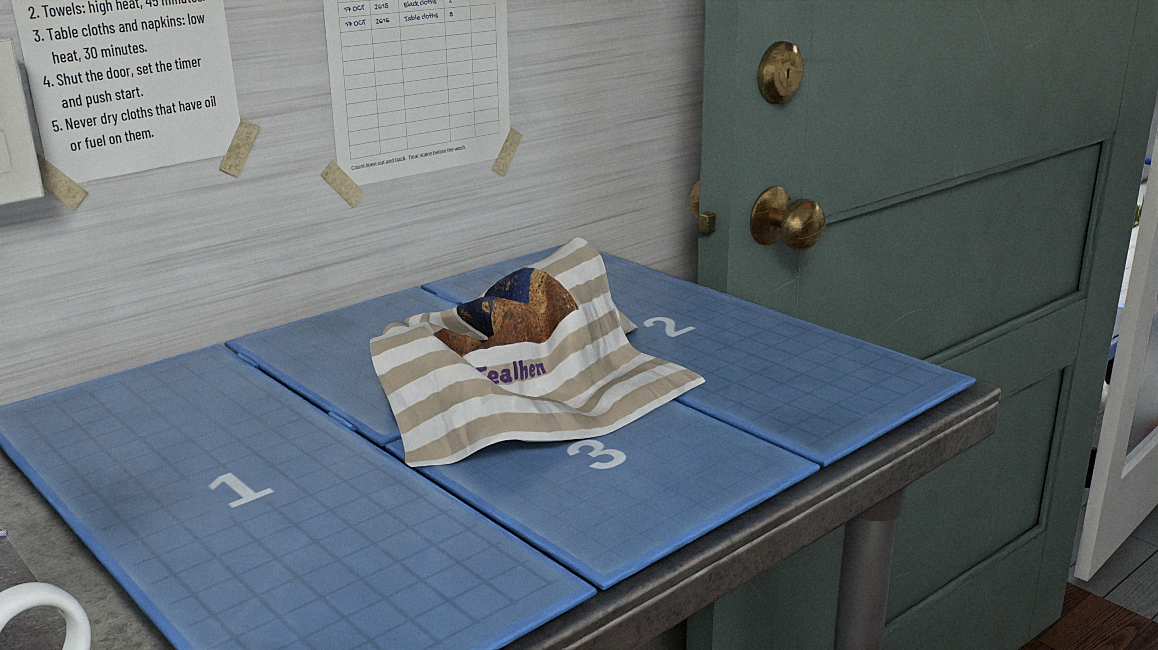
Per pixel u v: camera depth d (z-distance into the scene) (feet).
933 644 5.634
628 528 2.212
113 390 2.841
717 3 3.518
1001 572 5.904
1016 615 6.196
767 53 3.579
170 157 2.988
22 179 2.639
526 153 3.803
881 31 3.938
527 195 3.859
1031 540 6.039
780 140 3.761
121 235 2.964
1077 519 6.350
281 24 3.094
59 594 1.628
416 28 3.376
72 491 2.375
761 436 2.575
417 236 3.600
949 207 4.646
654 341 3.087
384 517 2.262
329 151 3.303
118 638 1.962
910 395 2.749
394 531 2.213
